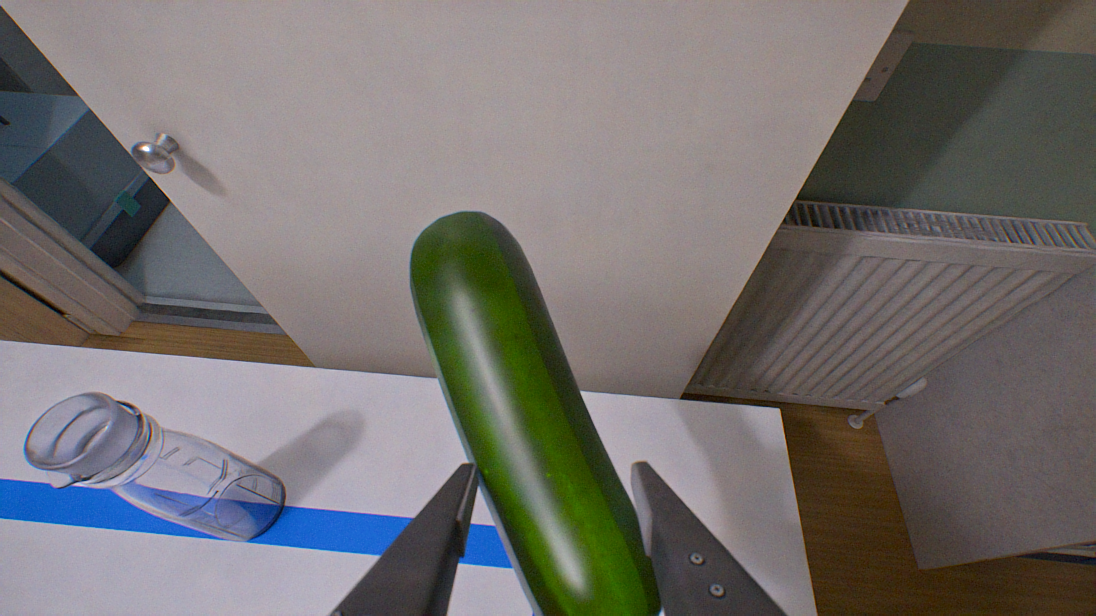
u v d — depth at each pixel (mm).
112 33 346
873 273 791
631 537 132
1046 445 867
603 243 480
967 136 670
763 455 483
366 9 315
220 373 523
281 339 1457
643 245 477
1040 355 893
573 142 385
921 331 911
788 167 385
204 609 404
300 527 440
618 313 581
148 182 1659
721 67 324
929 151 695
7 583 412
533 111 365
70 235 1291
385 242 512
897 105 643
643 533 129
